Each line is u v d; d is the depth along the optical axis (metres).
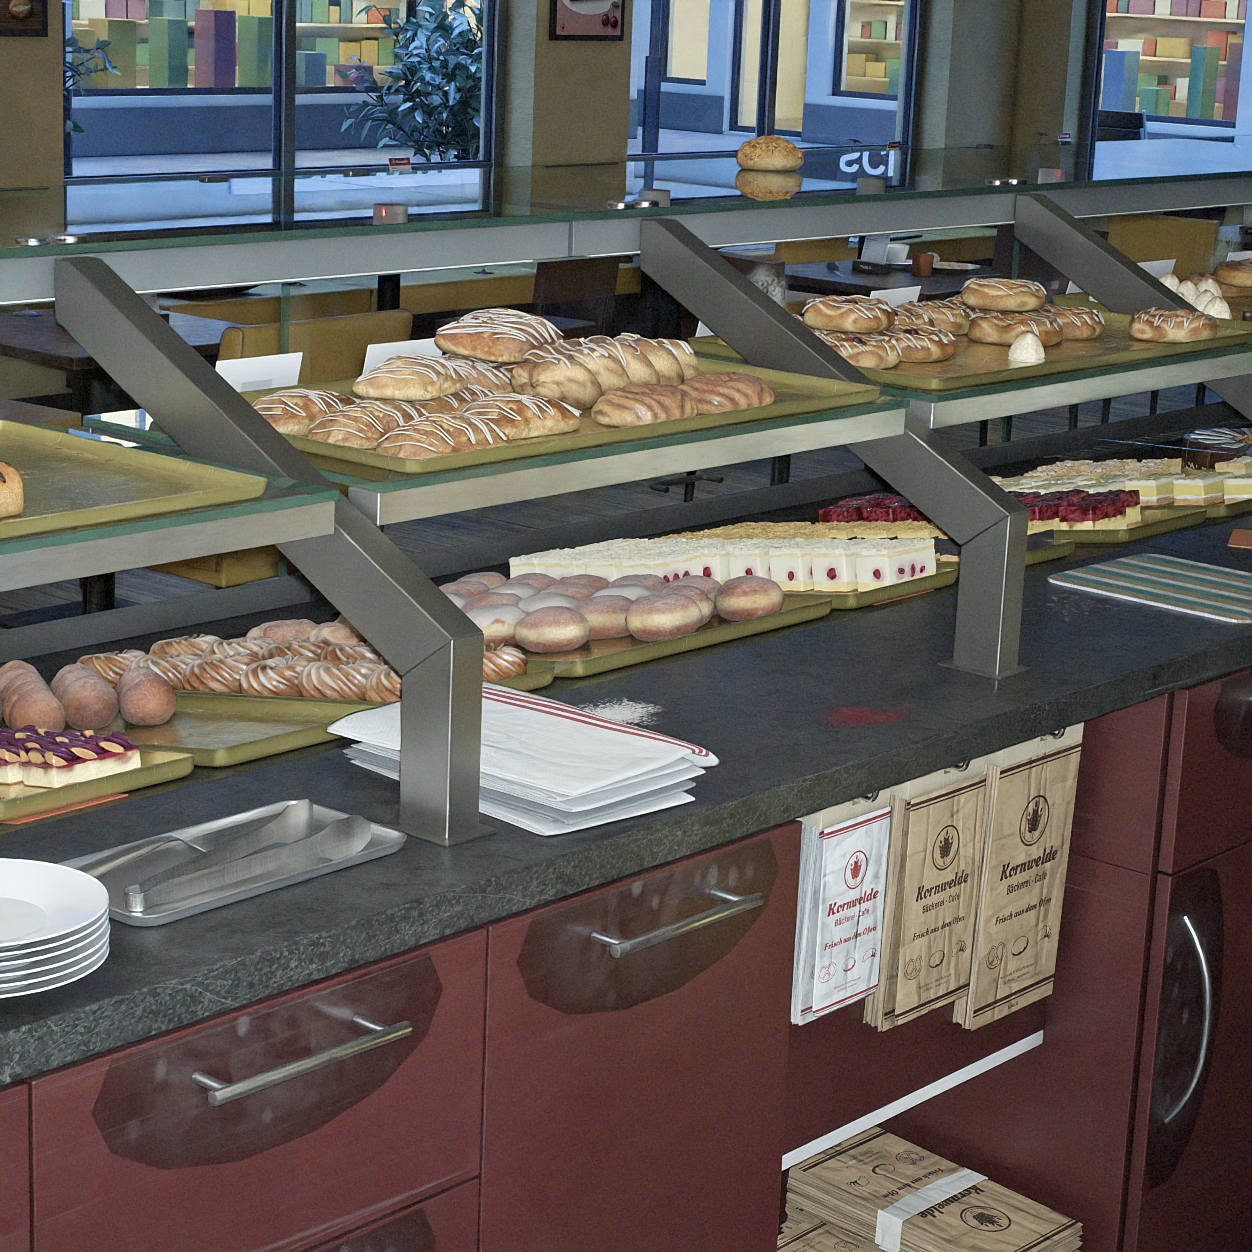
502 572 3.718
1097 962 3.236
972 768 2.990
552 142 11.352
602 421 2.700
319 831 2.340
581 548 3.734
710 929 2.496
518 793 2.402
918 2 13.391
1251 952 3.362
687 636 3.053
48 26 9.342
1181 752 3.128
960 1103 3.404
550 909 2.316
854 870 2.843
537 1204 2.379
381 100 13.970
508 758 2.420
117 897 2.159
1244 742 3.240
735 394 2.794
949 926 3.009
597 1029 2.396
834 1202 3.303
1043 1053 3.308
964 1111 3.402
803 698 2.840
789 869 2.573
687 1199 2.549
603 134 11.582
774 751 2.645
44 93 9.382
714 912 2.421
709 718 2.751
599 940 2.357
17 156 9.347
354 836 2.276
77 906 1.993
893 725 2.753
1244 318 3.695
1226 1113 3.394
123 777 2.466
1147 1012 3.213
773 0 12.527
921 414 3.032
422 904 2.193
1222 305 3.729
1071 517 3.812
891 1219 3.238
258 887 2.177
